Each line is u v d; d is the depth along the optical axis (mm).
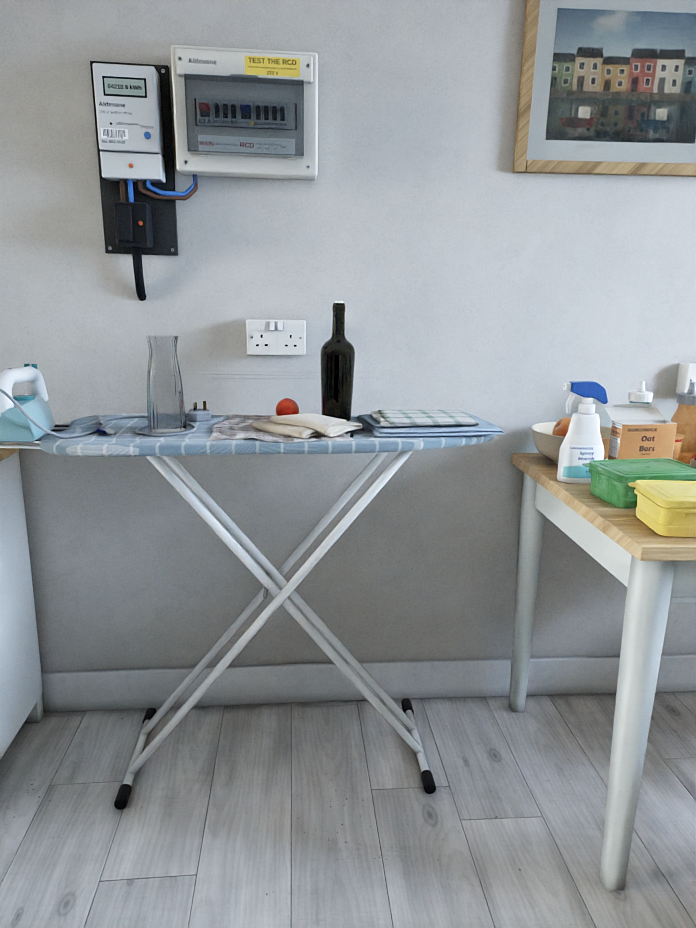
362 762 1730
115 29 1527
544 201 1693
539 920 1313
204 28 1540
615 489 1364
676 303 1786
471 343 1767
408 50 1585
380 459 1658
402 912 1321
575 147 1661
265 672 1939
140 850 1455
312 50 1568
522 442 1846
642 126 1661
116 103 1496
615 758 1327
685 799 1634
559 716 1936
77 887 1367
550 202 1695
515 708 1947
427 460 1836
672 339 1809
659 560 1164
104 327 1681
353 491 1673
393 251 1693
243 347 1721
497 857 1452
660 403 1851
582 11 1588
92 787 1634
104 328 1682
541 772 1709
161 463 1497
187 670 1917
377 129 1620
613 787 1340
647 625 1227
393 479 1842
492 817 1560
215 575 1868
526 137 1633
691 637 2043
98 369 1705
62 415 1726
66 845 1467
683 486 1269
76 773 1680
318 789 1635
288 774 1683
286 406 1611
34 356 1685
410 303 1728
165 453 1366
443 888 1375
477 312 1748
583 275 1747
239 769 1698
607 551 1377
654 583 1207
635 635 1237
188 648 1916
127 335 1690
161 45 1541
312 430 1436
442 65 1598
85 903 1333
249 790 1629
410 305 1729
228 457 1789
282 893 1357
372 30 1568
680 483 1296
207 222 1640
